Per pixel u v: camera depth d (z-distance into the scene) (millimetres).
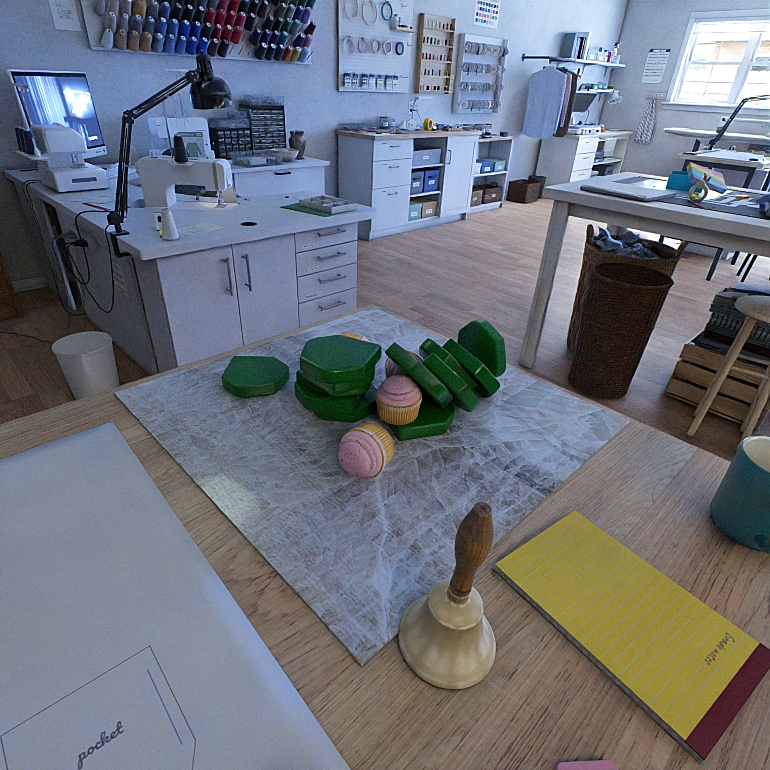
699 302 3694
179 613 435
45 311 3088
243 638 418
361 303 3412
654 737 368
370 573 475
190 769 339
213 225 2153
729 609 462
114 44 3135
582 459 635
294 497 556
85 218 2167
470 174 5333
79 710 367
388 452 573
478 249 4650
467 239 4935
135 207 2500
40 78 2706
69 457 601
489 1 5198
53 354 2635
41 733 354
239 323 2340
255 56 3753
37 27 2893
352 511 542
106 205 2383
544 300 2517
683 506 575
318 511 540
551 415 717
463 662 391
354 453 550
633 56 7139
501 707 381
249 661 402
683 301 3699
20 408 2211
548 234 2382
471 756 352
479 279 3933
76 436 635
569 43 6232
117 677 388
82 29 3034
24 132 2419
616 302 2216
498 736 364
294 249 2387
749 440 531
